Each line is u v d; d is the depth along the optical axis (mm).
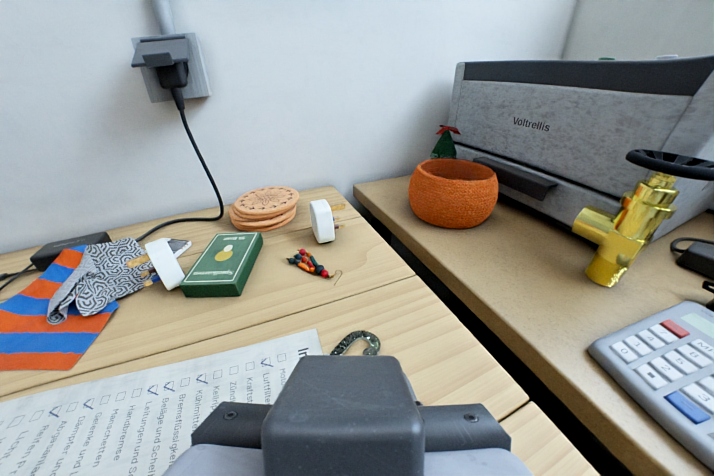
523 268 277
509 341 218
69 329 211
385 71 430
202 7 292
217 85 349
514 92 346
